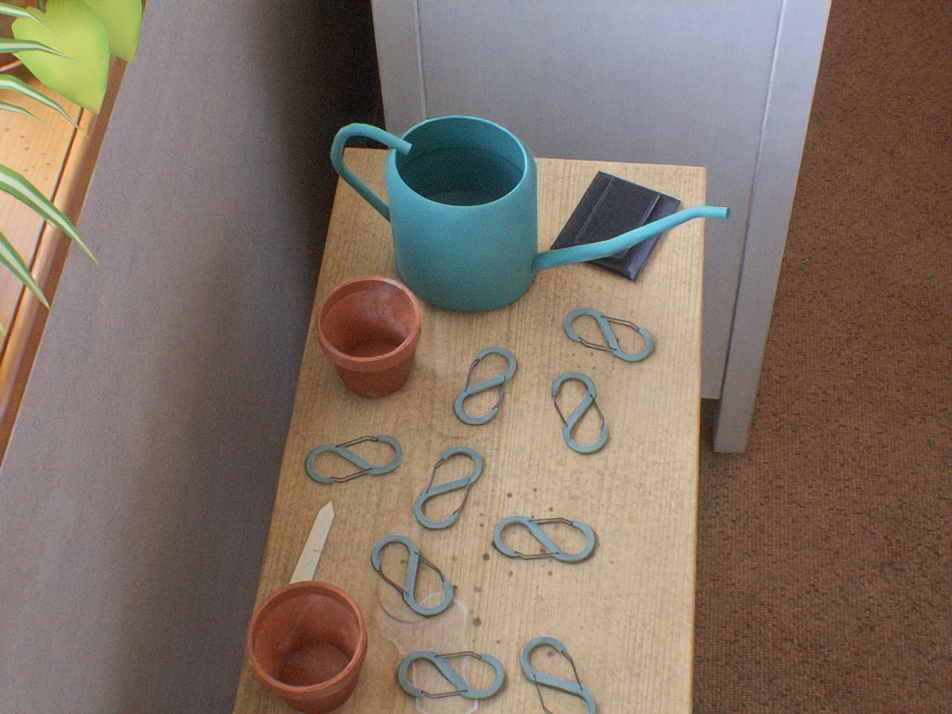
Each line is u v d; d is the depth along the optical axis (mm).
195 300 1496
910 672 1999
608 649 1232
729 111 1664
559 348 1393
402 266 1414
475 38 1617
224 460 1648
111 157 1228
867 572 2079
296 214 1929
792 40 1572
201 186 1492
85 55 1061
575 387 1369
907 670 2001
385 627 1248
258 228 1734
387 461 1334
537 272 1441
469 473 1324
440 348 1397
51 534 1148
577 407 1352
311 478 1327
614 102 1670
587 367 1381
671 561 1272
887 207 2424
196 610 1573
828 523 2122
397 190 1332
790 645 2025
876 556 2092
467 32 1611
